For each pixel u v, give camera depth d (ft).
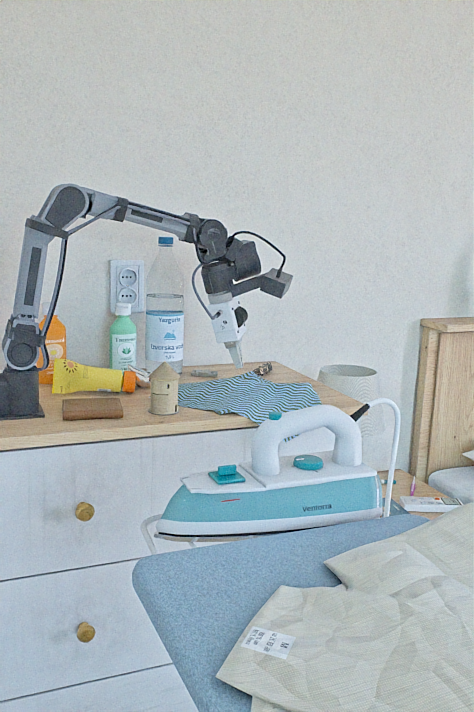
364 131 6.114
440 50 6.241
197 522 2.752
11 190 5.110
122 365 5.329
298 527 2.837
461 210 6.679
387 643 1.987
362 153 6.150
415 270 6.616
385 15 5.968
